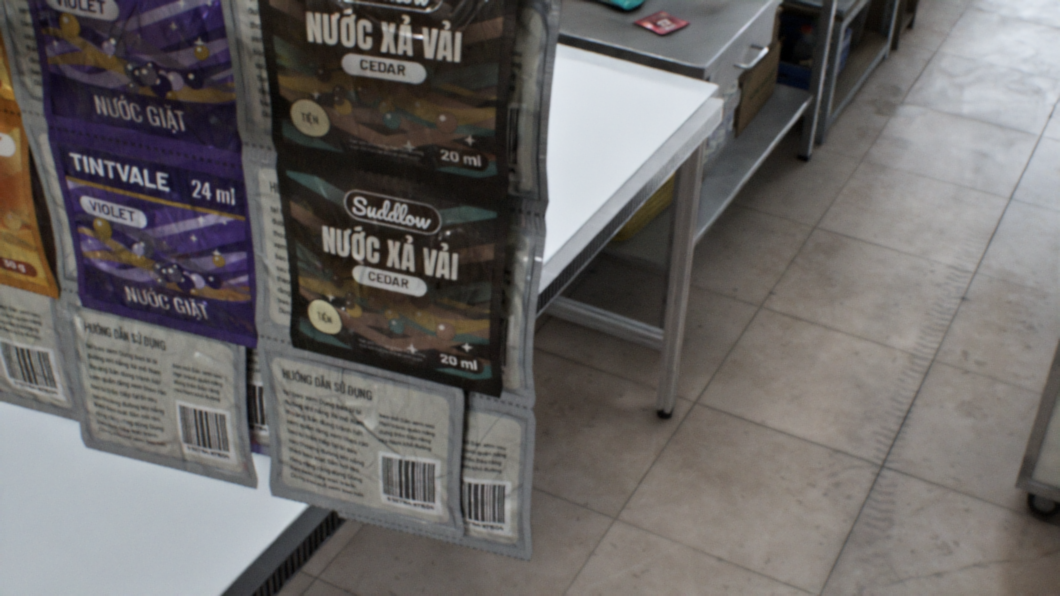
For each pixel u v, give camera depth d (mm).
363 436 599
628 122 2707
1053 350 3576
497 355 547
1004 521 3058
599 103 2767
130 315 623
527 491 605
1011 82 4834
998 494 3128
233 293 593
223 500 1821
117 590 1689
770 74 4086
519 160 515
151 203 580
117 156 573
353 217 534
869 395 3399
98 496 1819
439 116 496
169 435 666
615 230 2469
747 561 2932
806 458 3203
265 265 570
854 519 3046
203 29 533
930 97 4718
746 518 3037
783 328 3611
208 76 541
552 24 483
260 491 1837
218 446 661
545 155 512
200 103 546
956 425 3319
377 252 538
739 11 3329
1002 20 5262
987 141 4478
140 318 622
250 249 577
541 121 505
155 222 584
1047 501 3039
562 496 3072
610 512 3037
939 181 4259
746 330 3598
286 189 538
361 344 566
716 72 3197
